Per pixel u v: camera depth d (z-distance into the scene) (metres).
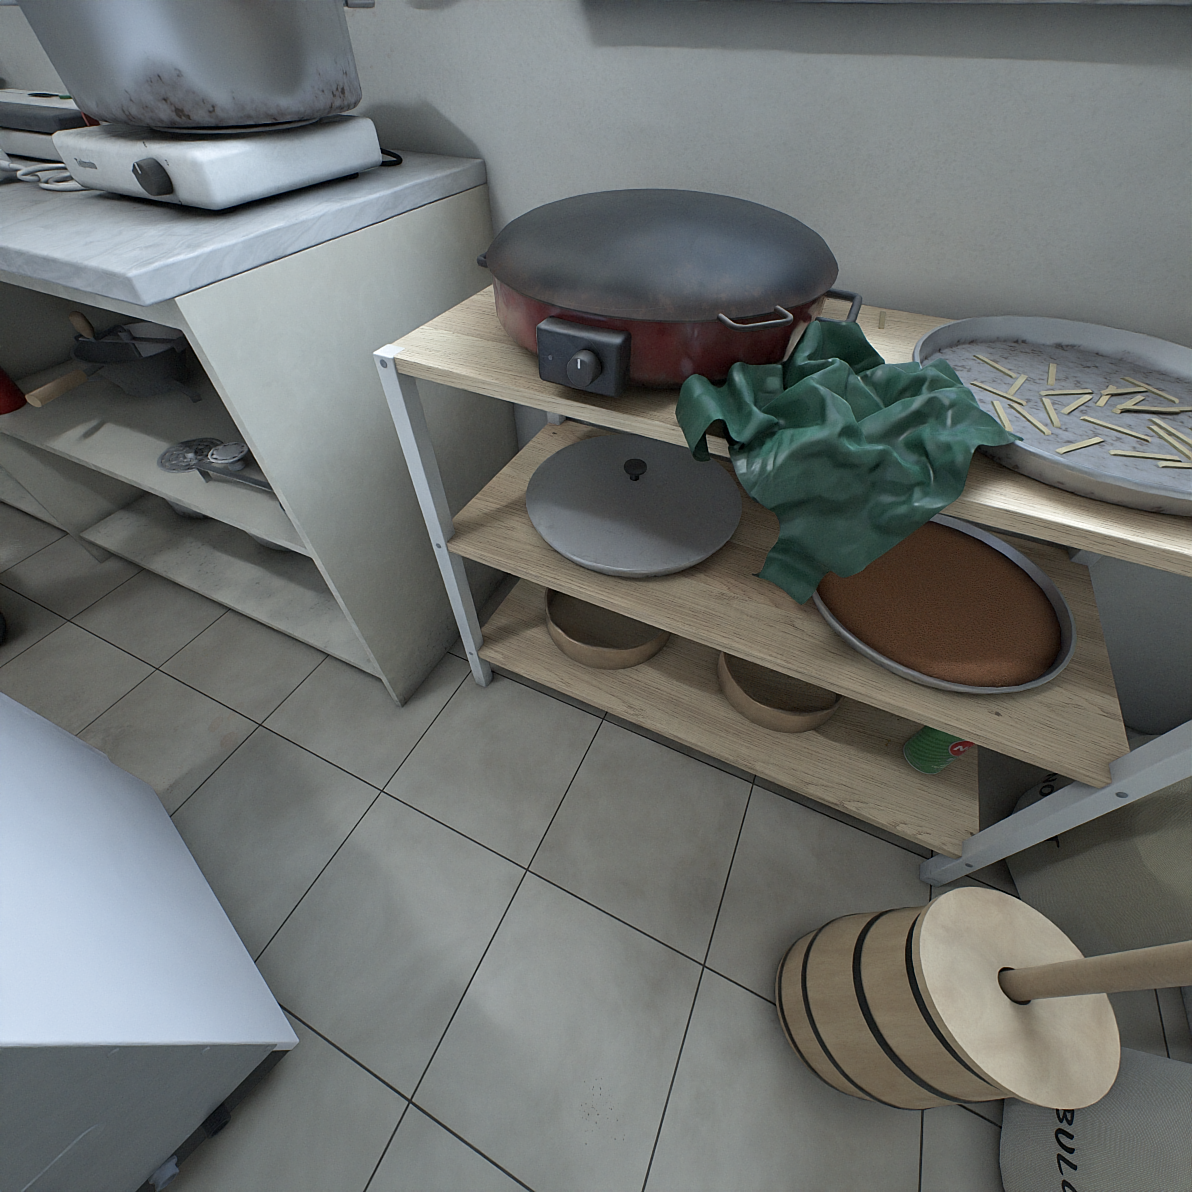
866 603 0.730
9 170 0.679
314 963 0.838
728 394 0.507
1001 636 0.694
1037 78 0.543
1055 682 0.672
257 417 0.628
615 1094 0.740
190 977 0.607
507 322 0.565
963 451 0.416
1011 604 0.731
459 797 1.014
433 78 0.780
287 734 1.098
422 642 1.128
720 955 0.849
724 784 1.035
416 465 0.726
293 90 0.575
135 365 1.044
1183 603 0.834
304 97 0.585
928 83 0.577
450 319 0.681
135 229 0.561
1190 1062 0.767
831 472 0.465
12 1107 0.390
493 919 0.880
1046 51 0.529
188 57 0.519
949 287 0.690
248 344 0.591
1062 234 0.612
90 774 0.774
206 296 0.537
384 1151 0.702
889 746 0.941
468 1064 0.759
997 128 0.578
